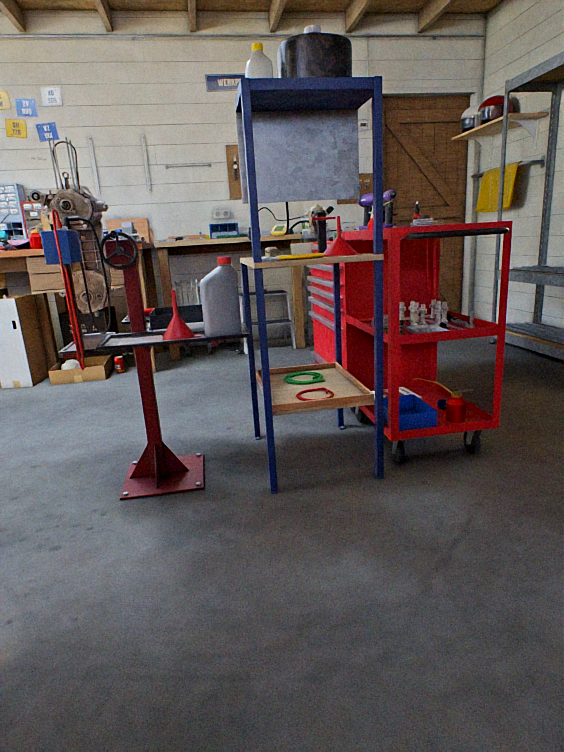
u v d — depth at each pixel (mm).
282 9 3375
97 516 1626
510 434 2067
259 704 931
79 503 1717
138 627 1139
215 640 1088
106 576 1324
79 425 2492
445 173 4351
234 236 3644
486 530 1422
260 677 988
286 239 3677
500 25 3810
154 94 3716
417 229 1572
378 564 1305
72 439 2311
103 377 3340
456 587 1203
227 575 1298
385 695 933
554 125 3345
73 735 893
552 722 864
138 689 978
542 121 3466
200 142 3856
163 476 1857
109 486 1828
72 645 1098
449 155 4312
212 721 903
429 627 1087
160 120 3768
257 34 3689
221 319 1469
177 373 3393
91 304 1707
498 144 3986
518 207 3819
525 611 1115
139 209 3908
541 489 1624
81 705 951
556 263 3472
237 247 4077
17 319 3152
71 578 1324
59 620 1175
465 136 4005
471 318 1829
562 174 3329
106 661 1050
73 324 1349
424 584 1220
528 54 3536
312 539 1430
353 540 1414
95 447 2200
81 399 2930
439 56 3989
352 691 946
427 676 968
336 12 3779
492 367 3069
